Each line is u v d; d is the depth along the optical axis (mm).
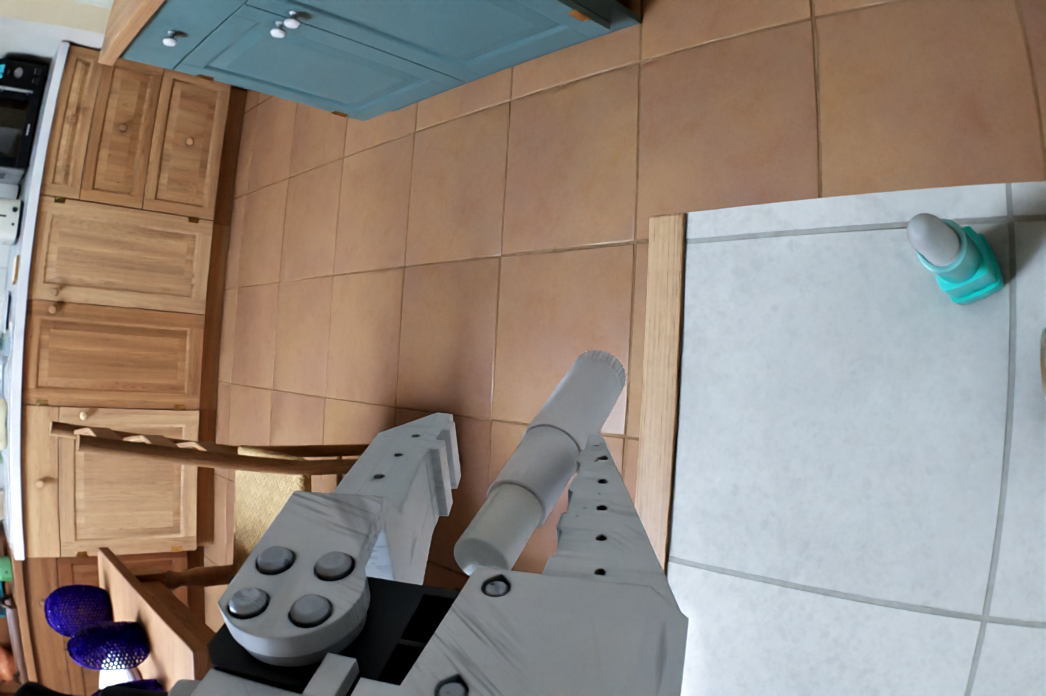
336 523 115
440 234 1935
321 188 2433
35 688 101
